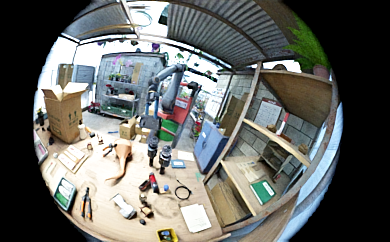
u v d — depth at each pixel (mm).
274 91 458
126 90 2500
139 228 171
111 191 275
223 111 2230
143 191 374
